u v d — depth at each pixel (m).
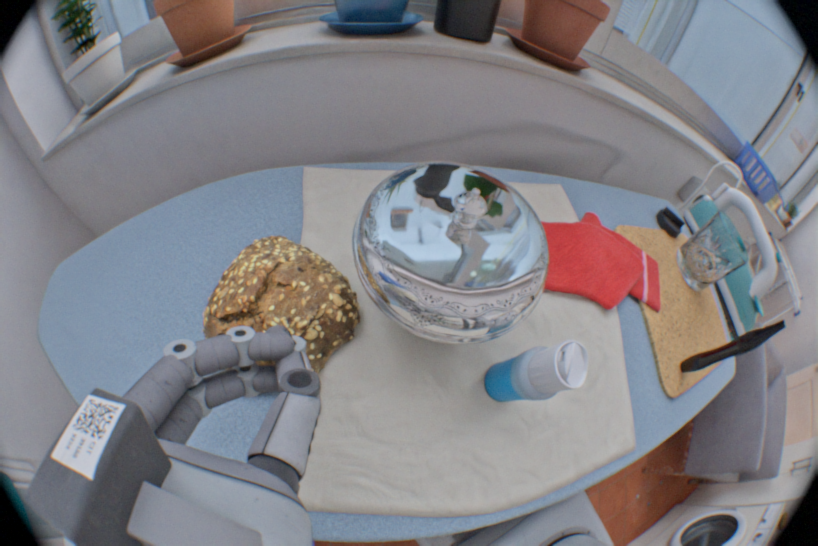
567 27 0.180
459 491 0.135
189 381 0.074
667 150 0.310
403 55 0.226
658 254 0.249
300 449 0.067
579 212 0.266
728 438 0.384
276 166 0.344
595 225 0.236
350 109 0.282
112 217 0.341
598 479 0.136
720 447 0.401
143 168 0.277
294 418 0.075
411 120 0.304
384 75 0.246
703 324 0.205
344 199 0.239
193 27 0.145
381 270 0.120
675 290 0.225
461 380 0.173
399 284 0.117
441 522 0.124
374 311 0.191
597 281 0.207
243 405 0.149
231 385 0.095
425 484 0.137
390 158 0.358
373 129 0.312
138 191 0.312
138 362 0.145
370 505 0.127
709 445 0.468
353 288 0.198
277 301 0.148
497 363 0.173
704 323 0.206
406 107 0.286
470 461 0.146
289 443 0.065
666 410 0.160
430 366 0.176
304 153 0.332
